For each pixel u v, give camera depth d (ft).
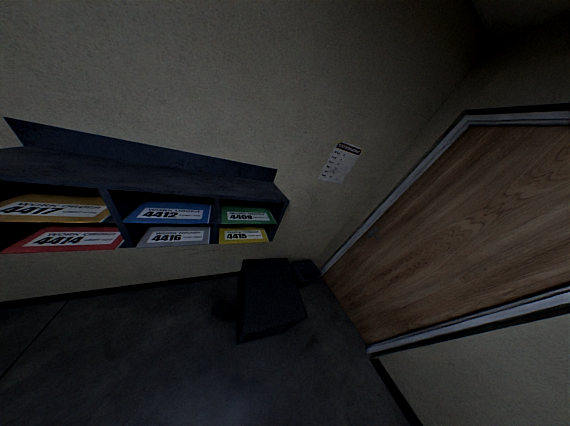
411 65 2.196
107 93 1.513
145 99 1.621
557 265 1.857
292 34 1.623
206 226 2.495
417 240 3.158
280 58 1.723
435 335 2.710
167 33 1.380
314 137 2.500
